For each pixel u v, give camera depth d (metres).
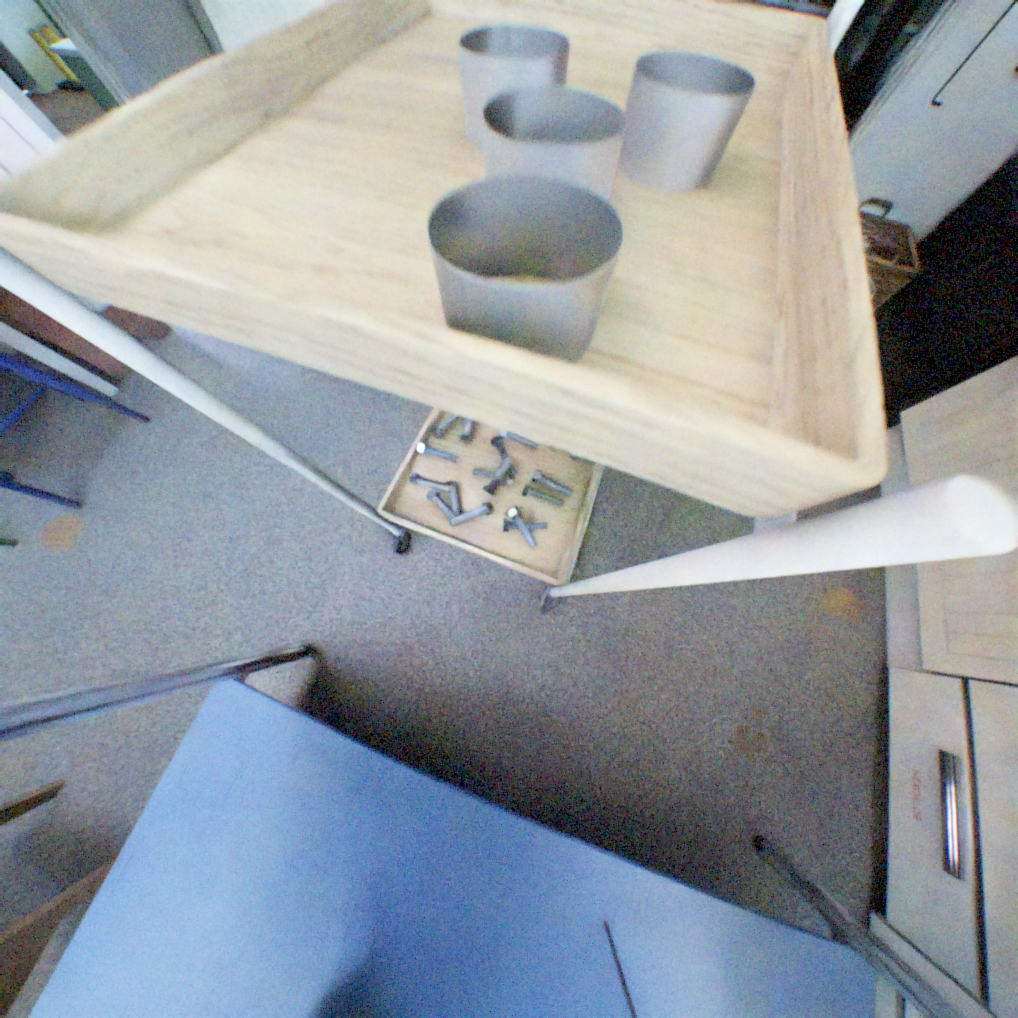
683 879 0.621
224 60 0.180
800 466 0.081
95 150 0.149
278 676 0.750
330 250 0.154
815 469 0.080
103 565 0.836
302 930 0.430
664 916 0.440
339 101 0.219
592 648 0.783
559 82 0.166
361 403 1.030
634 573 0.249
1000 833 0.472
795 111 0.212
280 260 0.151
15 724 0.284
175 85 0.166
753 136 0.207
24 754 0.676
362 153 0.190
